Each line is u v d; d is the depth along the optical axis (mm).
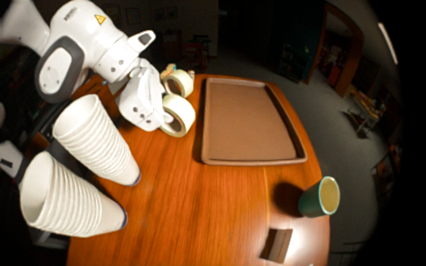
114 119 1577
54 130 92
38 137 464
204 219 188
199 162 281
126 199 214
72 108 132
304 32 1768
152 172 264
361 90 2069
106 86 1334
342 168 786
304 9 1309
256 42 3408
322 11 919
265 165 241
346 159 843
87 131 108
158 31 3187
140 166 275
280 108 386
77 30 90
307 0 1038
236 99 446
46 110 580
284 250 88
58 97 112
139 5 2115
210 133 337
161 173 263
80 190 91
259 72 2910
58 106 734
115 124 1679
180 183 246
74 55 102
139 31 2535
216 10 2506
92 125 114
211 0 2298
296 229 127
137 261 115
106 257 103
